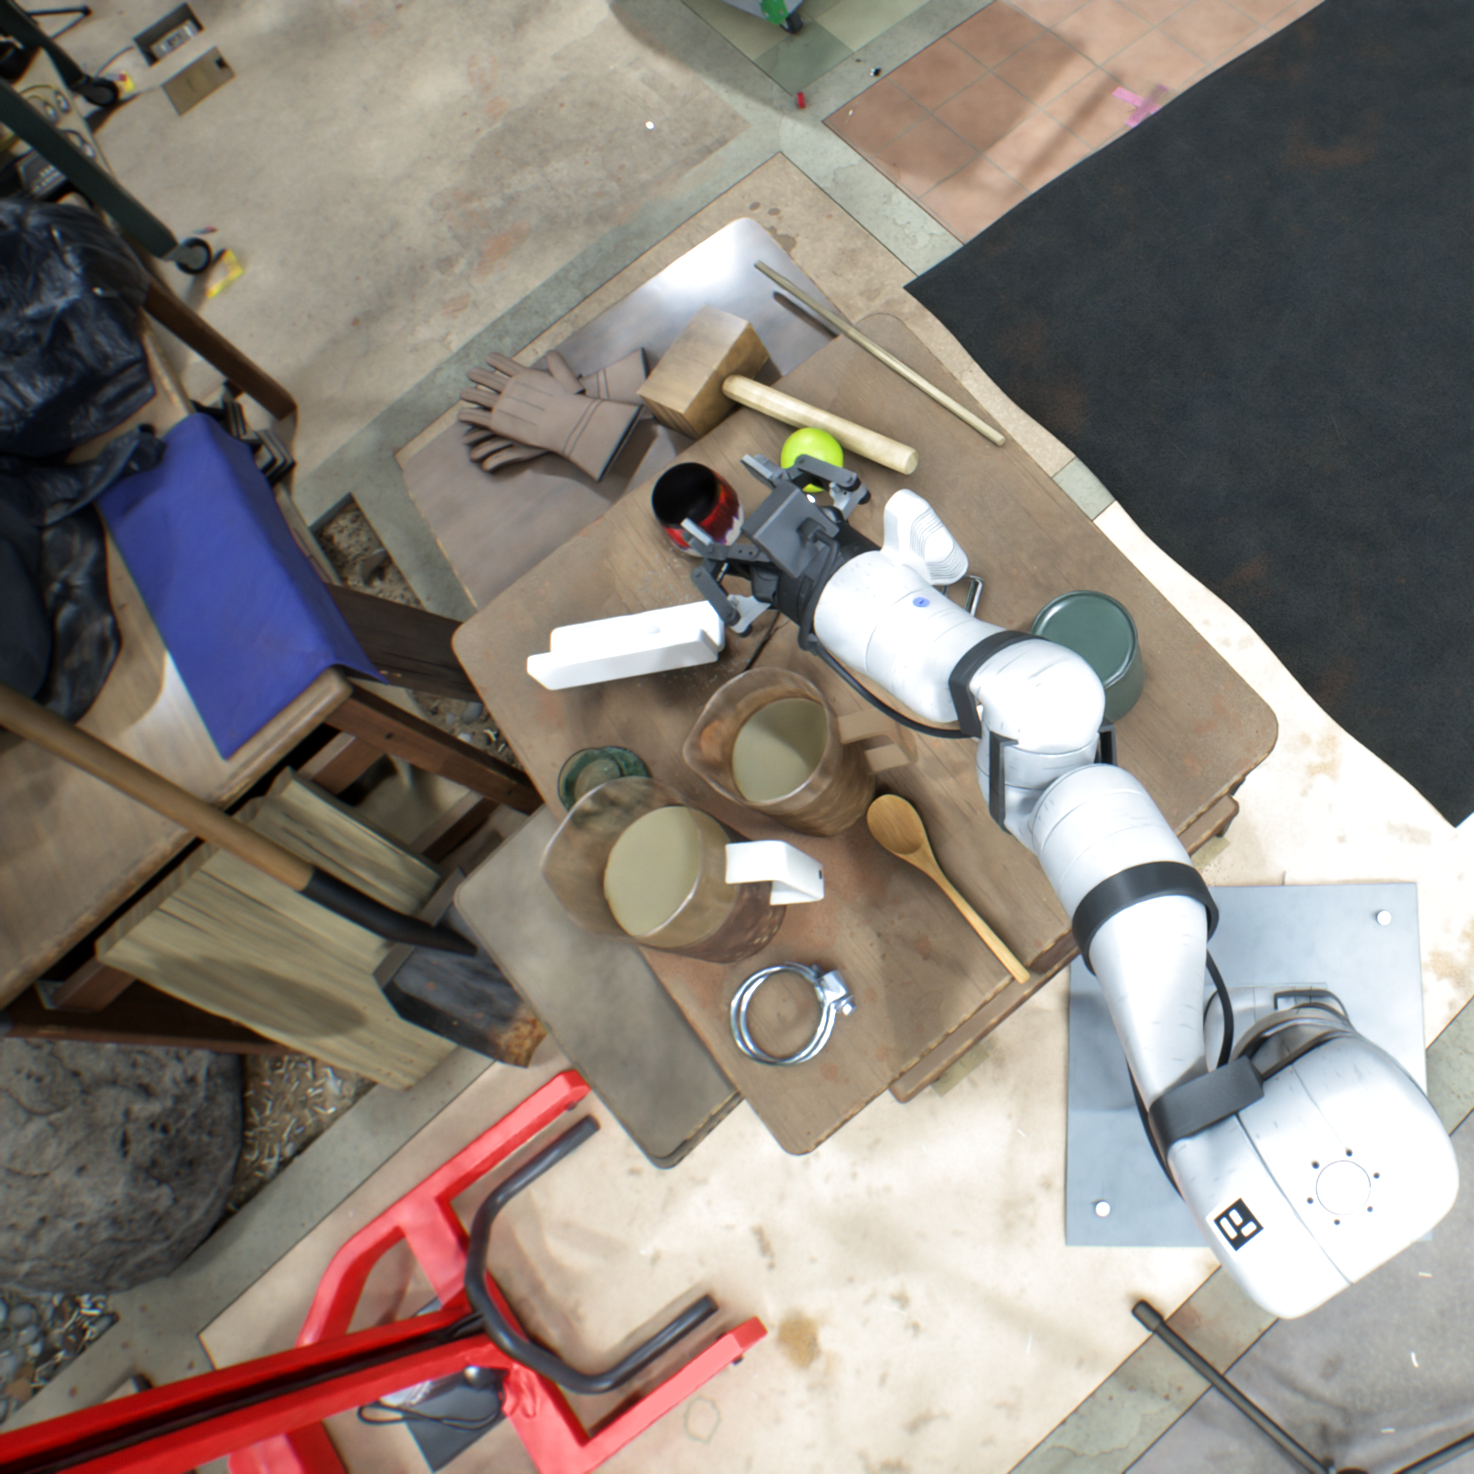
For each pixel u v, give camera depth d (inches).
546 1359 55.48
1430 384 82.82
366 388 85.13
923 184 91.08
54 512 52.89
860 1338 59.88
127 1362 58.17
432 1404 56.66
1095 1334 60.00
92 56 102.66
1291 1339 59.73
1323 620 76.13
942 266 87.59
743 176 92.00
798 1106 42.64
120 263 59.25
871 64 96.45
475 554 53.16
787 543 29.68
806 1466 57.05
